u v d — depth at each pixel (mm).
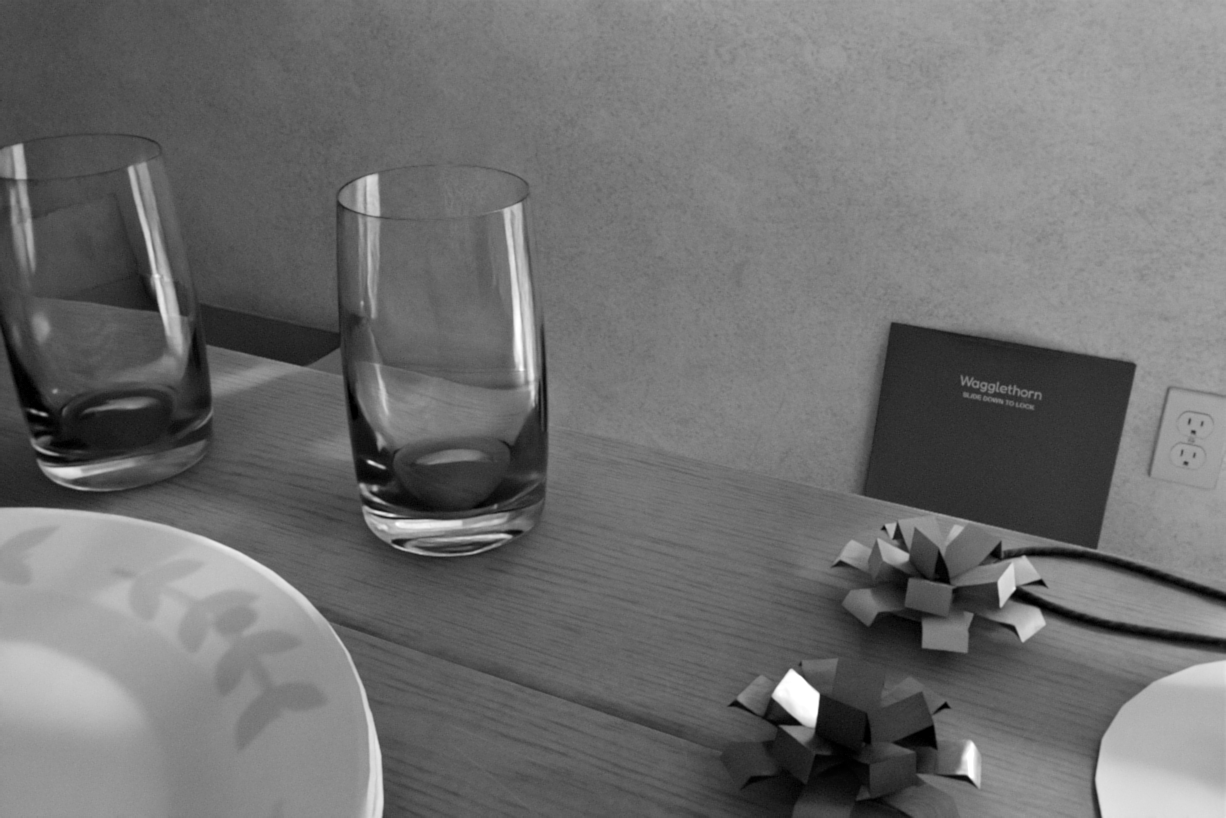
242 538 427
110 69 1840
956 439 1434
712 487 458
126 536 356
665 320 1581
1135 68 1217
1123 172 1261
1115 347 1337
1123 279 1304
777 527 432
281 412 514
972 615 385
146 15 1765
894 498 1484
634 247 1558
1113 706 347
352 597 395
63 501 449
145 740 296
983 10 1258
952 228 1365
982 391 1409
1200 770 322
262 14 1672
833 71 1353
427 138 1633
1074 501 1391
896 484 1479
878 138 1361
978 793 317
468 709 346
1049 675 359
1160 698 348
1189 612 387
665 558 415
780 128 1407
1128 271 1299
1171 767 323
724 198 1474
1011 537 426
